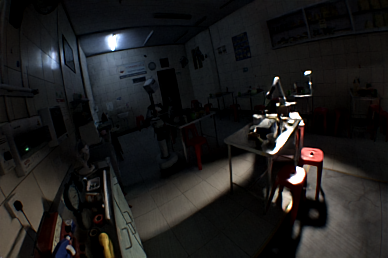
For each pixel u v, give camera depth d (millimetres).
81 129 1794
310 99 2573
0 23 314
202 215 1358
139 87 5833
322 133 1905
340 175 950
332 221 599
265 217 1060
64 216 561
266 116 1660
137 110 5836
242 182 1685
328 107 2170
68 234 373
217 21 4573
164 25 4167
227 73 4935
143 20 3475
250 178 1703
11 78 466
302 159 1092
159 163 2285
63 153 1082
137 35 4421
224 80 5160
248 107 4471
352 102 1600
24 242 233
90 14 2357
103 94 5114
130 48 5516
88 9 2168
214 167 2219
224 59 4872
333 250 383
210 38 5097
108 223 542
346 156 1112
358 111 1483
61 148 1069
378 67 899
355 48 1298
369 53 1027
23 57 605
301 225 777
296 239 687
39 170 600
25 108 599
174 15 3539
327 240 492
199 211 1426
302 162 1087
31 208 390
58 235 322
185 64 6896
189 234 1150
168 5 3004
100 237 419
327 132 1848
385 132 746
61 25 1619
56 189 726
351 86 1572
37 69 829
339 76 1795
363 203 464
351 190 688
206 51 5481
